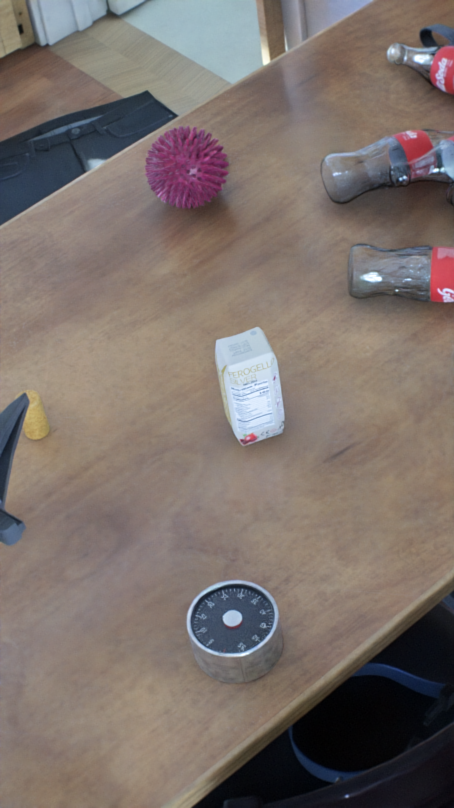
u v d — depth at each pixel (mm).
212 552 1231
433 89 1610
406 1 1730
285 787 1381
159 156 1479
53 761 1116
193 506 1265
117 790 1094
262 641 1120
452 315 1379
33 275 1484
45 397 1371
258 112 1618
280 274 1443
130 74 3233
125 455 1312
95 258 1490
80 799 1092
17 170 3050
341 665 1144
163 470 1296
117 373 1380
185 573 1220
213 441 1311
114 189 1559
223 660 1119
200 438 1315
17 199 2985
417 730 1405
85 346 1409
